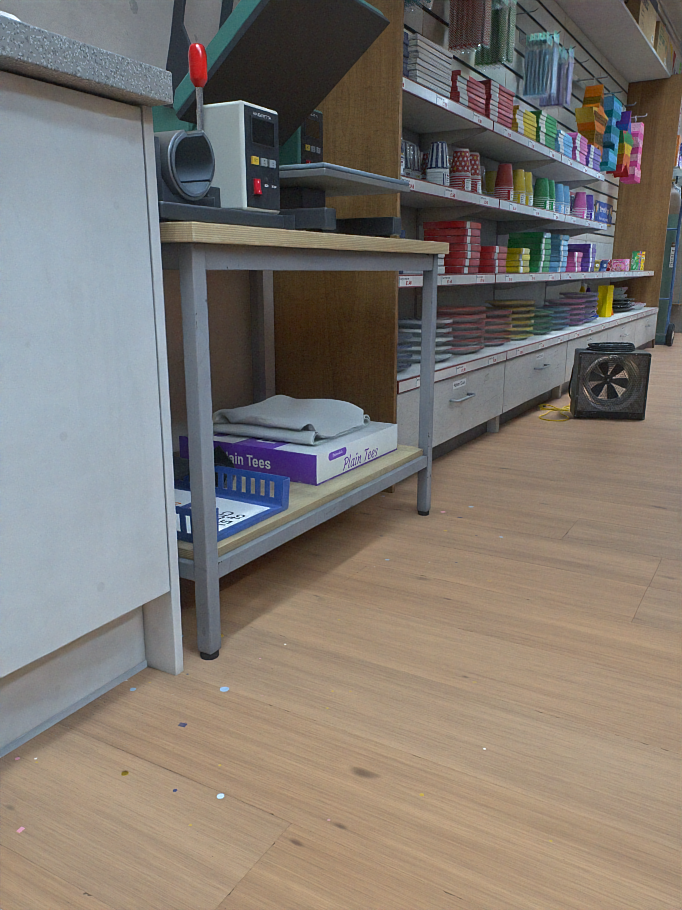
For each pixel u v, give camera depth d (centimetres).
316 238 137.7
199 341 116.3
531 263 360.0
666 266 660.6
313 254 141.4
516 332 342.3
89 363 100.9
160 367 112.5
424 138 300.8
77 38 162.0
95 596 106.8
